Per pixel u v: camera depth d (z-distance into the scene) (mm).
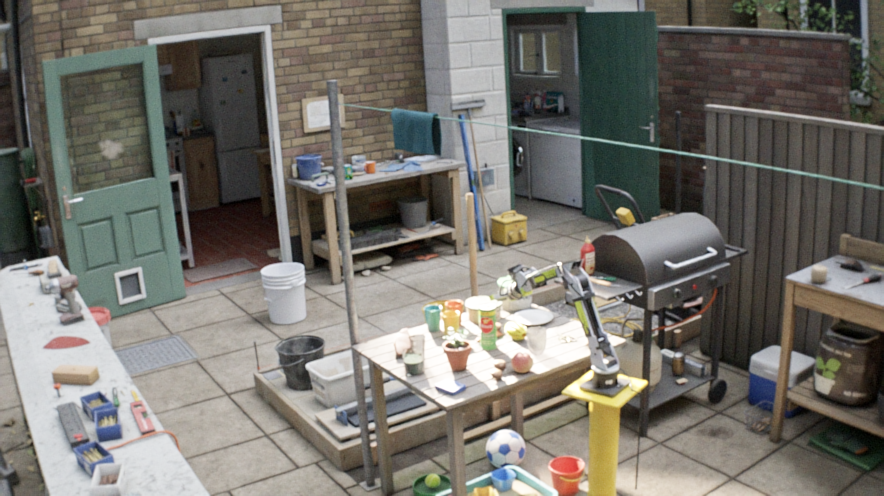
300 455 3911
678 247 3773
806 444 3607
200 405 4483
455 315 3418
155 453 2090
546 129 8414
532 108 9198
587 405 4187
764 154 4065
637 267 3669
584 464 3678
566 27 8734
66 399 2424
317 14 6519
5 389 4711
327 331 5514
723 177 4337
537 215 8251
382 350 3310
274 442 4056
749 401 4084
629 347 3955
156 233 6091
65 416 2228
